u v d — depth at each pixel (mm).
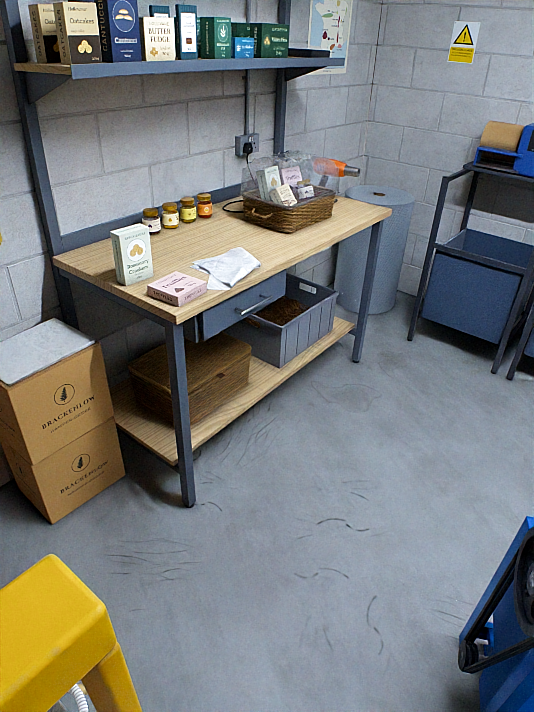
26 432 1573
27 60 1407
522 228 2893
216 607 1601
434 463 2178
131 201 1973
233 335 2468
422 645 1512
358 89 2975
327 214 2131
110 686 315
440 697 1383
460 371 2781
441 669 1450
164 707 1345
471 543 1833
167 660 1454
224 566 1729
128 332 2235
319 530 1869
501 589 1174
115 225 1896
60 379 1608
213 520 1892
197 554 1765
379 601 1634
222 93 2134
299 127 2657
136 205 2001
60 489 1805
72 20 1232
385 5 2817
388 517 1927
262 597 1636
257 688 1397
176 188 2135
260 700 1370
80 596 281
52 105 1569
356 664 1461
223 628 1544
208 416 2064
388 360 2851
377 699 1378
